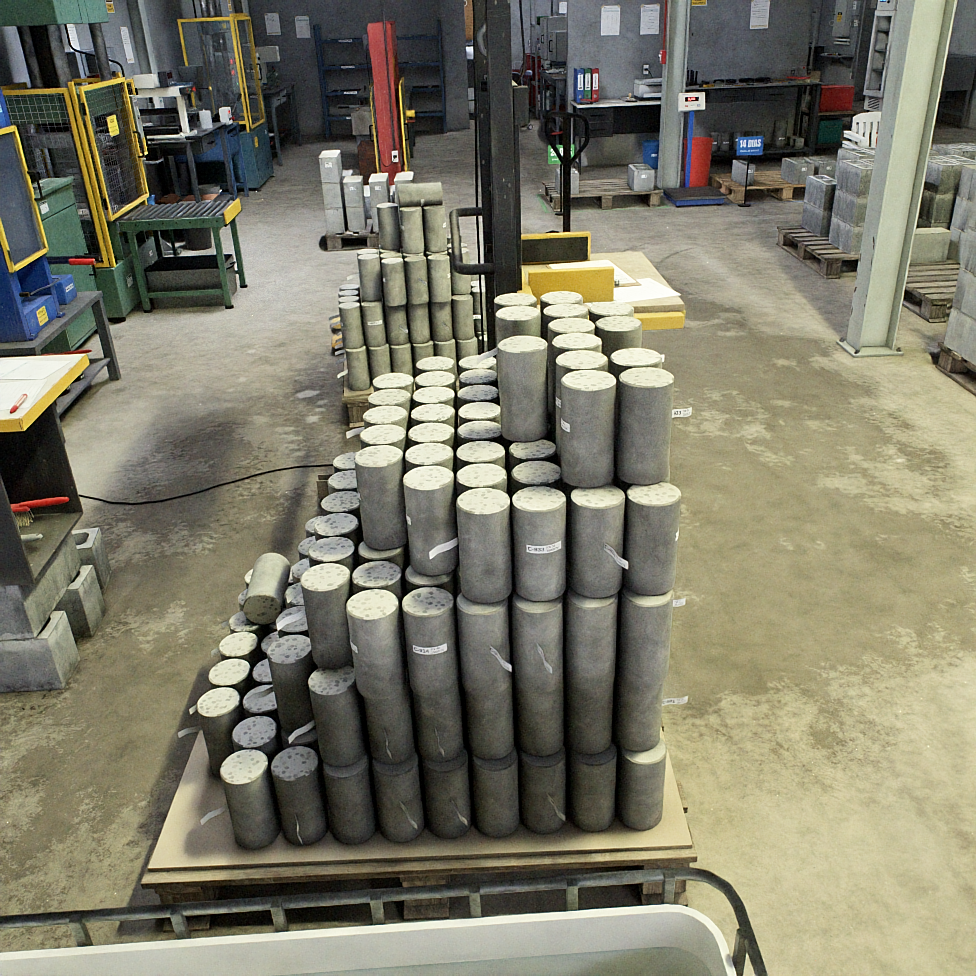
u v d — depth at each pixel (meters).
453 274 4.263
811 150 10.442
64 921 1.301
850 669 2.672
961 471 3.745
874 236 4.708
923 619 2.872
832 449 3.962
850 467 3.807
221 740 2.104
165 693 2.682
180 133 7.783
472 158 11.912
